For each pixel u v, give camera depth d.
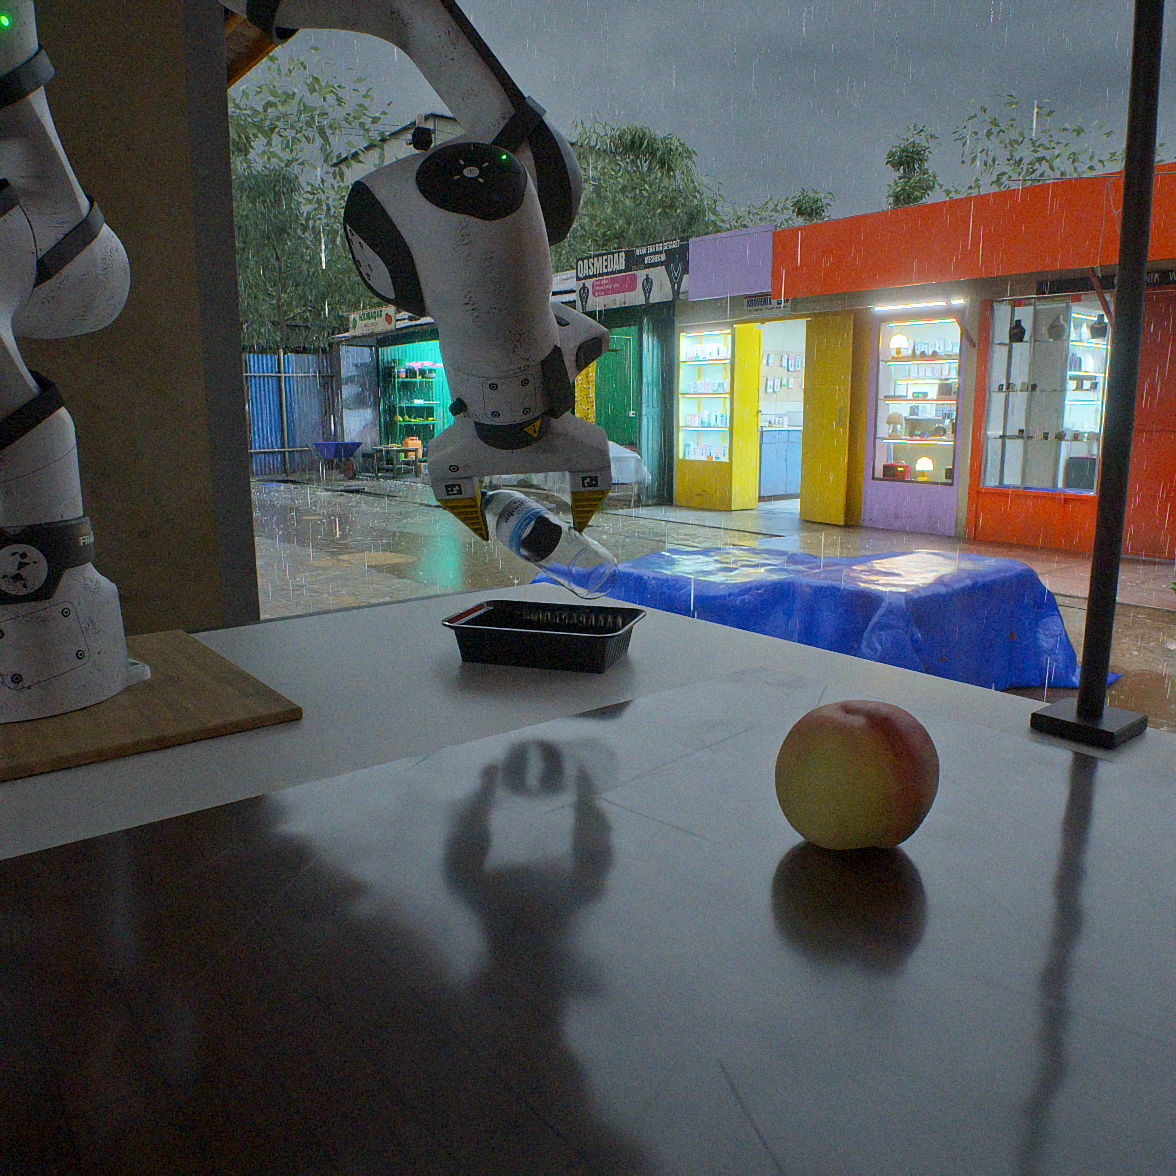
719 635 0.946
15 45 0.615
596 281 10.533
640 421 10.773
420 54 0.677
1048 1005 0.351
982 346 7.790
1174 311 6.618
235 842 0.492
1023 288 7.457
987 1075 0.314
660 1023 0.345
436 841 0.495
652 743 0.639
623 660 0.854
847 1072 0.317
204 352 1.290
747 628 3.717
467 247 0.569
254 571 1.382
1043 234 6.581
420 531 8.897
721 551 4.856
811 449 9.220
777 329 11.656
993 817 0.517
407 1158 0.281
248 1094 0.307
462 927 0.411
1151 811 0.521
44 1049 0.327
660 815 0.526
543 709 0.716
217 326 1.295
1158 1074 0.311
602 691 0.761
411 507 11.021
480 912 0.424
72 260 0.674
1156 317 6.719
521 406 0.673
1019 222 6.705
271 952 0.391
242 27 3.023
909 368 11.646
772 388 11.740
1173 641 4.554
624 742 0.642
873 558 4.326
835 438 8.909
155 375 1.159
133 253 1.121
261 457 16.039
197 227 1.258
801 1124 0.294
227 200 1.277
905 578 3.510
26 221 0.636
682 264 9.454
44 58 0.646
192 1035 0.337
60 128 1.050
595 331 0.708
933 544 7.768
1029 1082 0.310
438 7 0.649
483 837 0.499
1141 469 6.945
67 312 0.691
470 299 0.596
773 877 0.454
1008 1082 0.310
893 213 7.500
